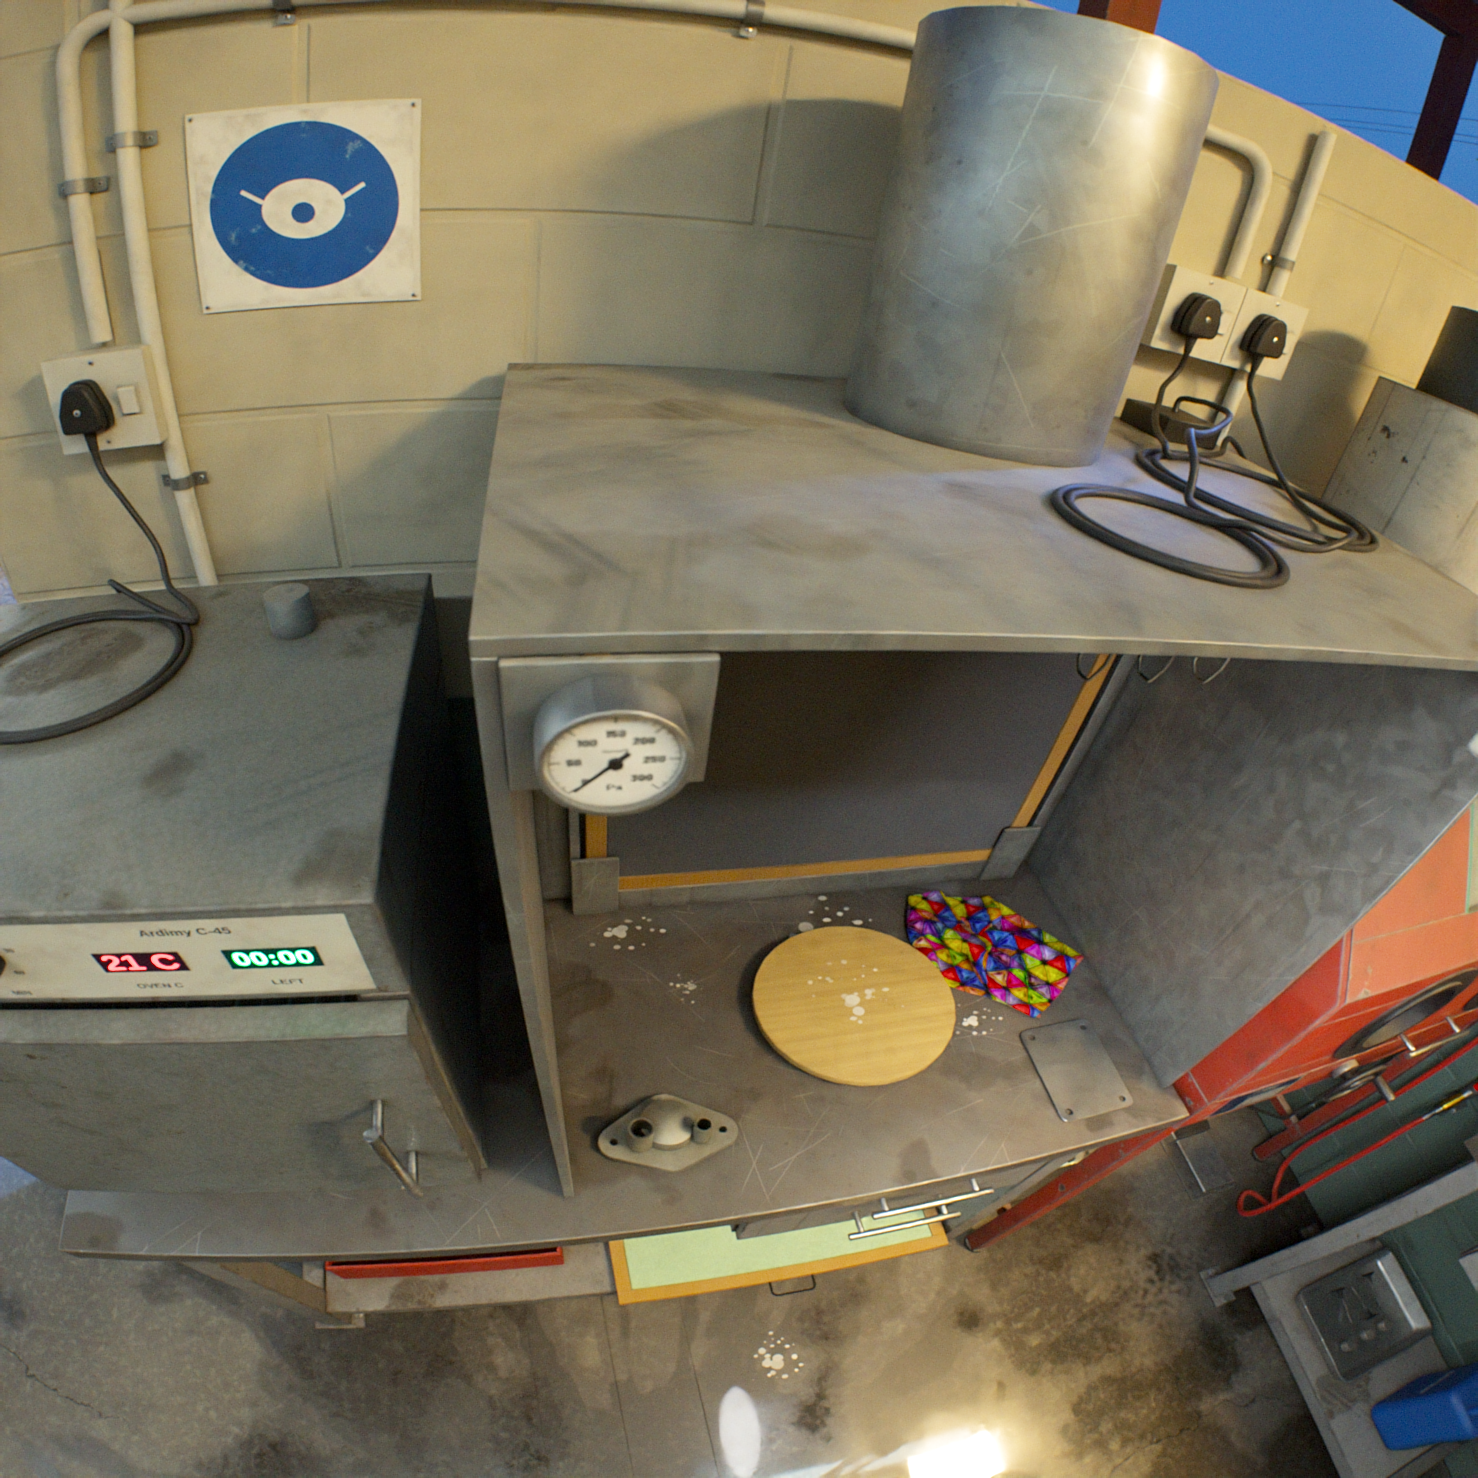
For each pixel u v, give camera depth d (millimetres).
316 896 427
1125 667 993
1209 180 632
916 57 415
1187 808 915
